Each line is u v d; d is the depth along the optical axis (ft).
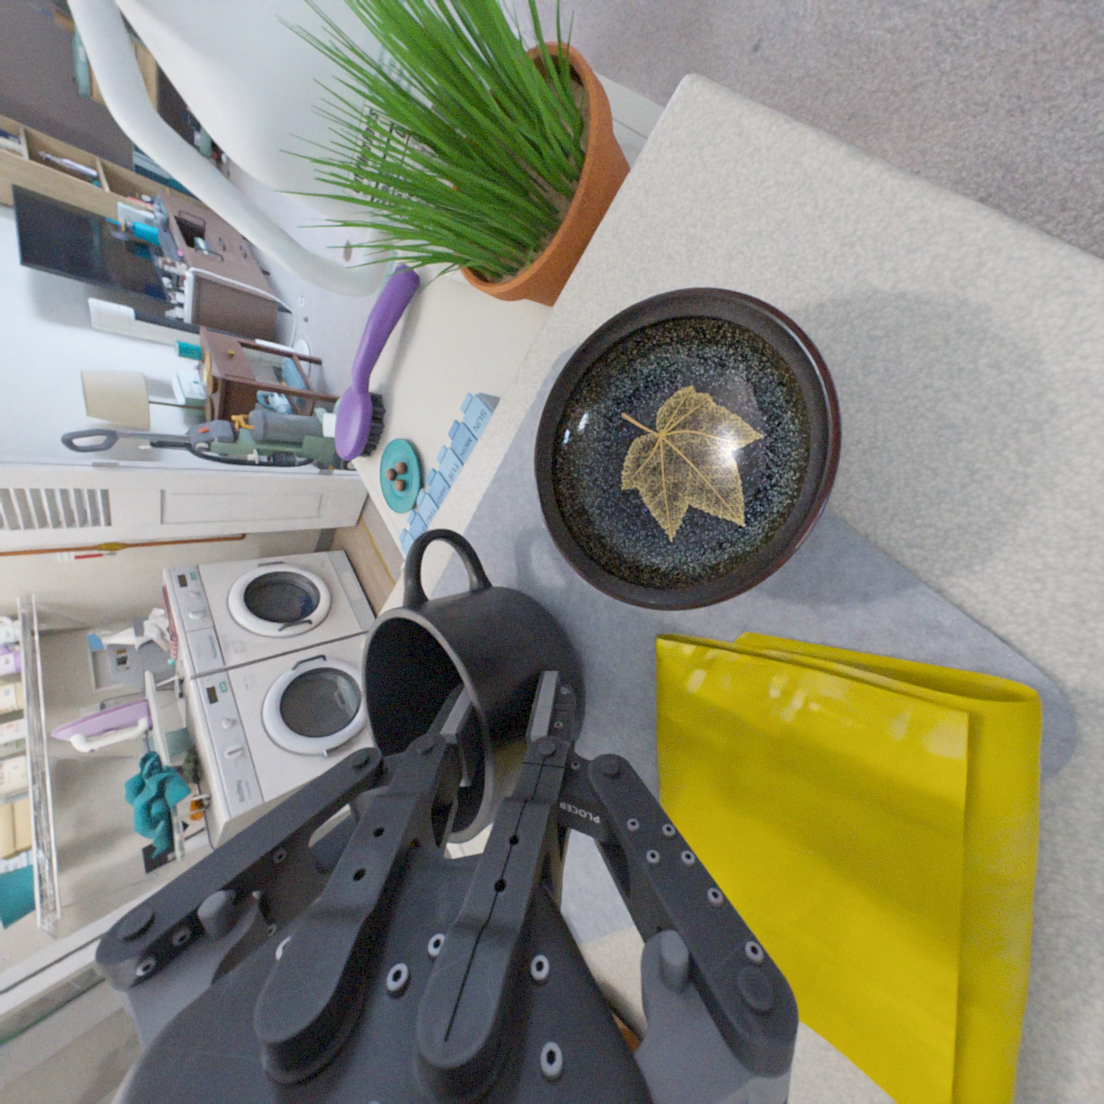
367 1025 0.209
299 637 6.617
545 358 0.632
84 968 2.635
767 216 0.421
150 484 5.090
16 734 5.133
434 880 0.276
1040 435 0.317
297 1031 0.190
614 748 0.611
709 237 0.460
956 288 0.339
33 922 4.936
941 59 2.317
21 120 9.639
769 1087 0.196
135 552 6.436
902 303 0.361
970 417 0.341
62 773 5.831
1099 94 1.990
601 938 0.677
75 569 6.107
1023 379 0.320
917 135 2.409
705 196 0.458
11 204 8.073
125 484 4.925
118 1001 3.055
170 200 8.867
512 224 0.673
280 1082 0.190
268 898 0.306
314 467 7.953
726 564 0.397
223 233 9.203
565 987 0.217
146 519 5.398
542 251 0.727
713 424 0.434
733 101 0.432
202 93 0.693
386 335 1.396
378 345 1.405
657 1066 0.201
